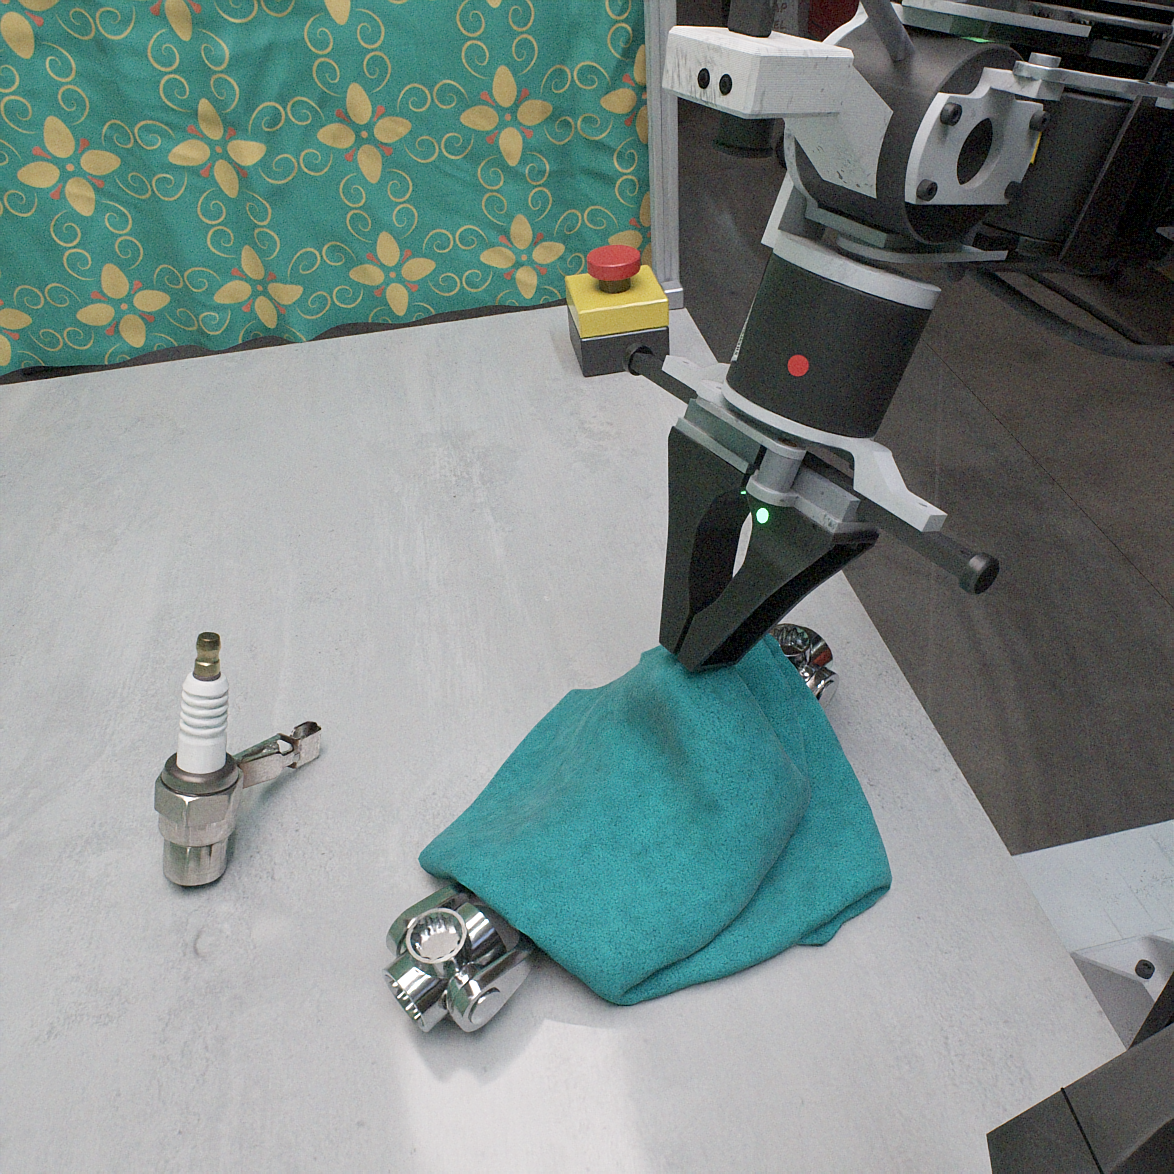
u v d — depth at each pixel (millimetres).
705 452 371
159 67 724
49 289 804
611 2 743
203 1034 386
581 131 811
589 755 442
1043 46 312
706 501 372
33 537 655
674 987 381
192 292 818
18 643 573
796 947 396
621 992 373
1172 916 680
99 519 665
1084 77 274
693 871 392
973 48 281
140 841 459
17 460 733
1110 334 2281
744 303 2543
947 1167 332
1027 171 340
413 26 736
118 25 695
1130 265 371
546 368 782
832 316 312
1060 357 2217
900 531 319
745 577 359
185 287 818
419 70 755
